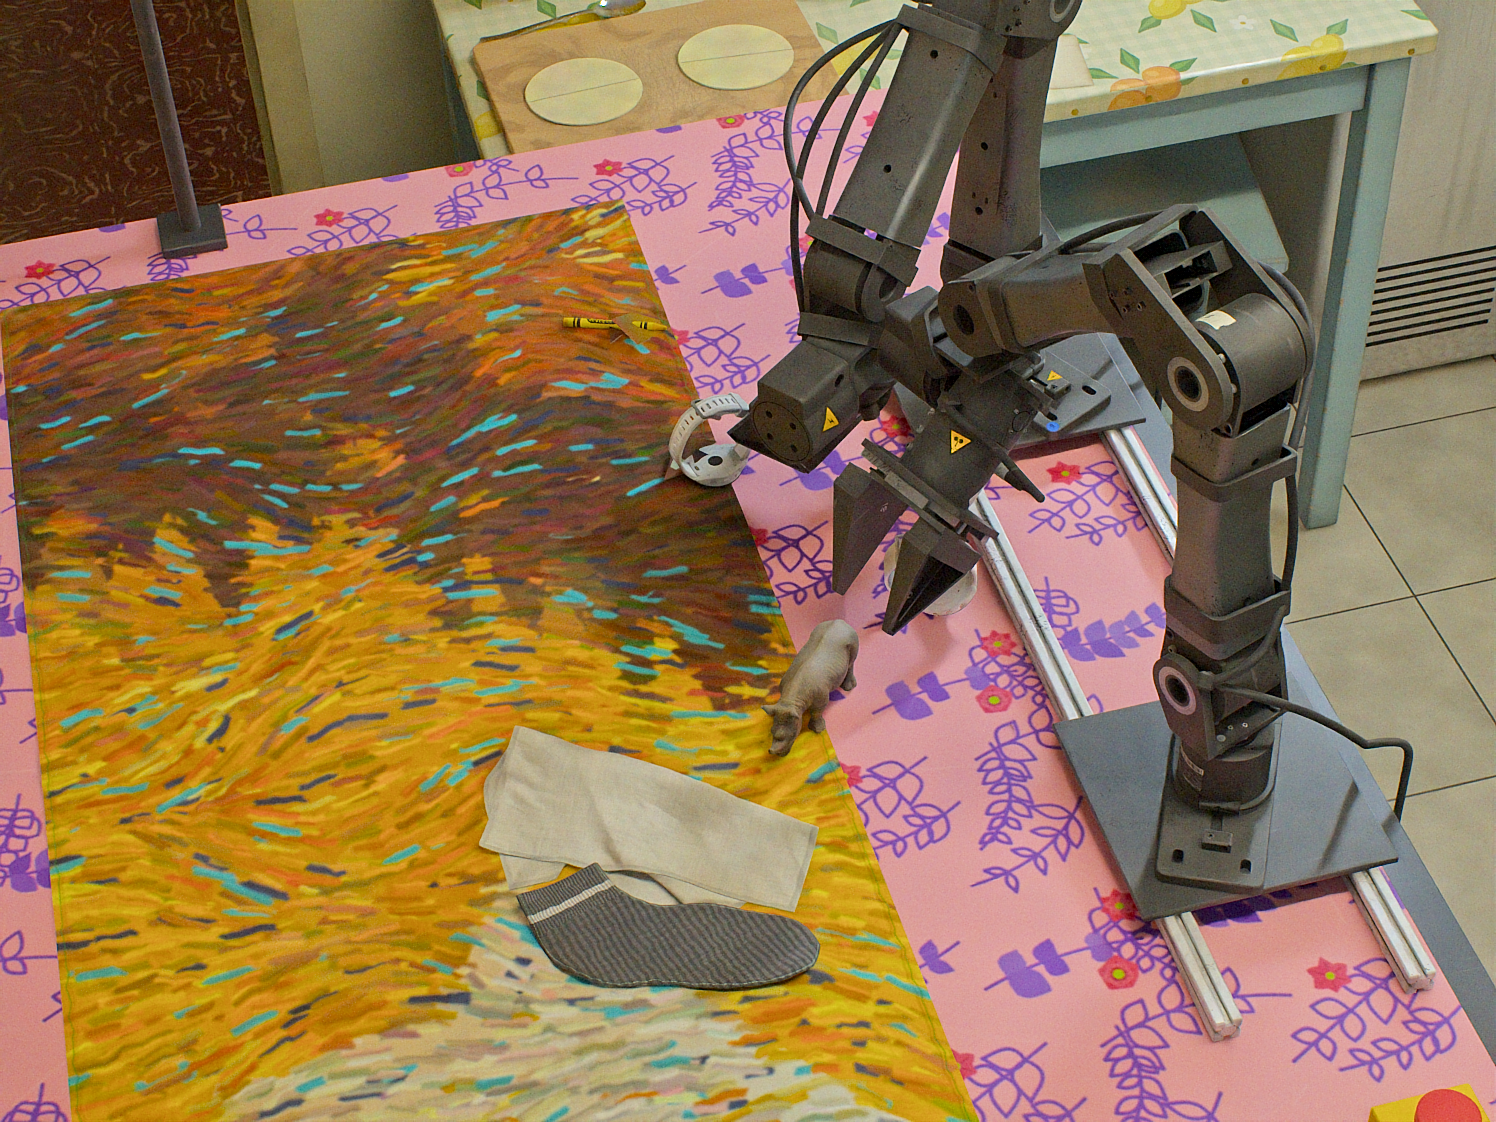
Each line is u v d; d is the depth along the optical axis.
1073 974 1.826
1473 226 3.440
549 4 2.976
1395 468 3.480
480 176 2.532
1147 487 2.154
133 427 2.278
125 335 2.371
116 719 2.029
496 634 2.082
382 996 1.830
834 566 1.978
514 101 2.806
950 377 1.947
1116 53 2.868
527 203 2.498
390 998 1.829
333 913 1.884
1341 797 1.900
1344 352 3.198
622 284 2.402
